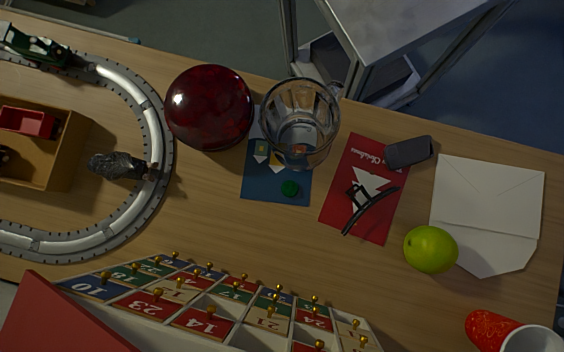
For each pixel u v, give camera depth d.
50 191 0.440
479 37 0.803
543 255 0.464
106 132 0.485
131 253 0.462
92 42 0.504
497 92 1.309
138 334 0.232
